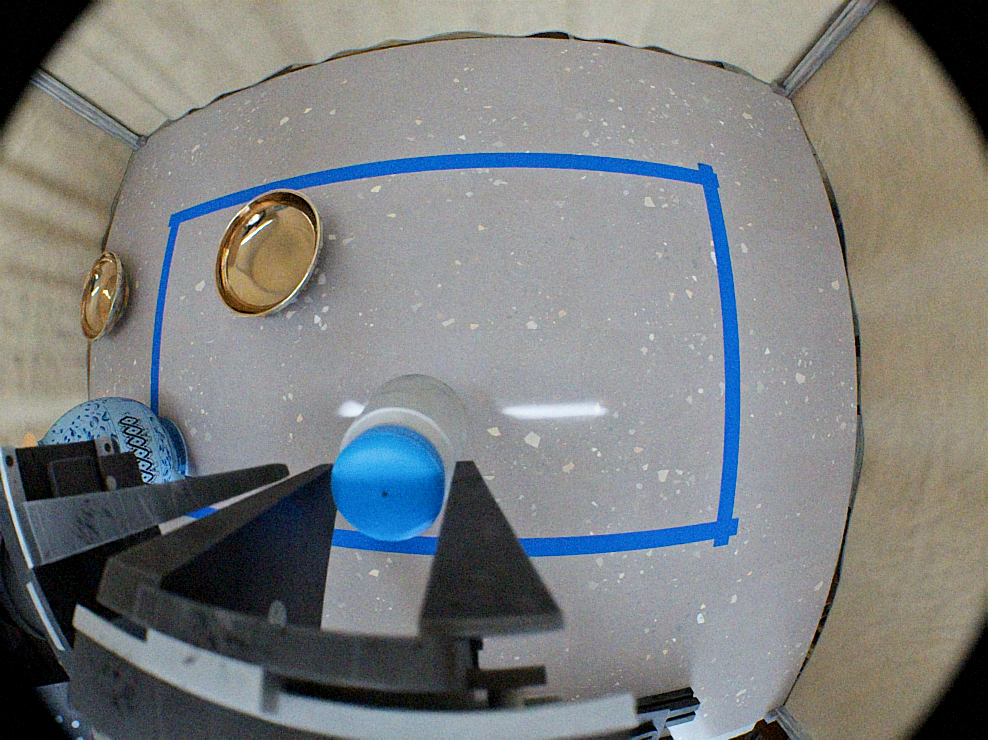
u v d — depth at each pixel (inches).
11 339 8.59
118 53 7.43
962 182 4.40
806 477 13.86
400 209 14.97
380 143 15.13
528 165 14.80
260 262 14.50
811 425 13.92
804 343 14.05
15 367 9.01
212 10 8.59
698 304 14.35
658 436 14.28
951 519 6.26
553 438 14.46
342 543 14.67
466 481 4.31
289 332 15.03
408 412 5.48
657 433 14.29
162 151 16.00
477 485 4.14
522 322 14.63
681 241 14.45
